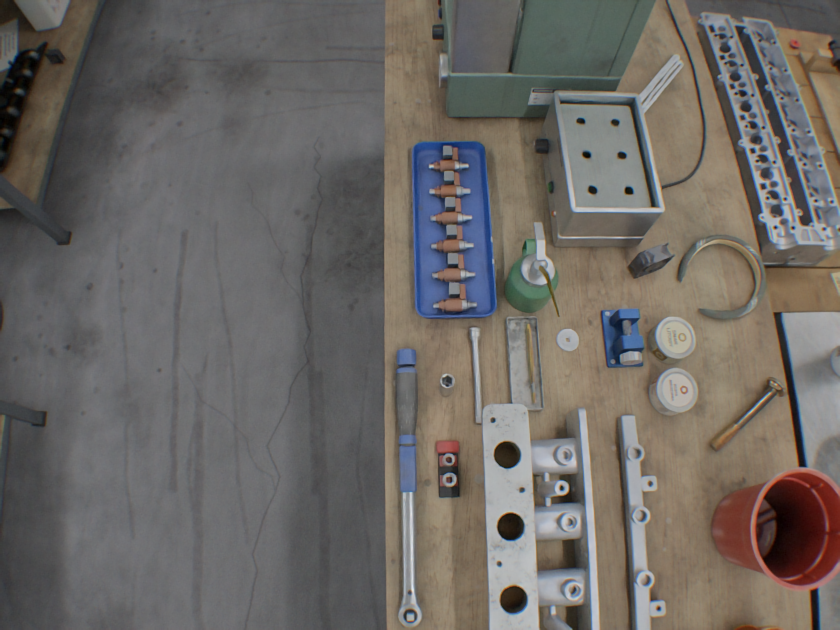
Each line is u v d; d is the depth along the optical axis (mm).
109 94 2165
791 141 1152
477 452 860
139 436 1741
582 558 772
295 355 1818
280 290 1886
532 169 1010
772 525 812
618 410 877
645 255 895
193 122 2105
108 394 1783
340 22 2251
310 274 1902
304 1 2295
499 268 951
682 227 973
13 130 1789
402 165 1014
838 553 658
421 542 821
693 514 824
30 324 1860
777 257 1148
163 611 1576
